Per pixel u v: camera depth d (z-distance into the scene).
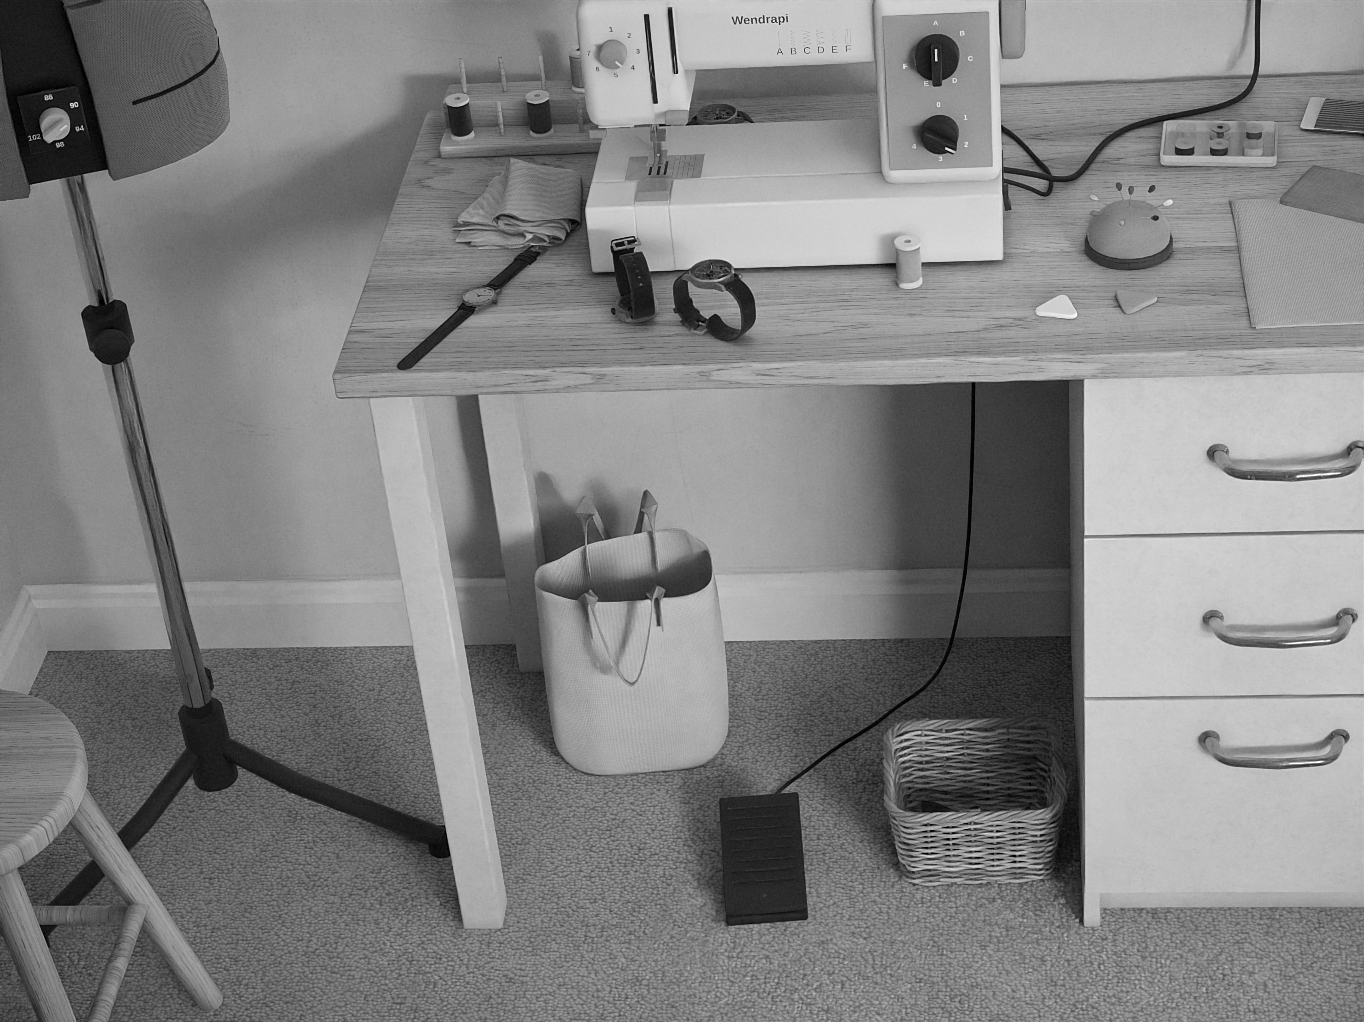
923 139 2.549
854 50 2.551
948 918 2.969
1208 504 2.589
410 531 2.710
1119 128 2.835
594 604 3.020
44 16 2.540
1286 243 2.610
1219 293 2.549
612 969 2.949
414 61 3.000
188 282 3.191
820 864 3.057
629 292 2.624
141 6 2.551
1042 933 2.938
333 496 3.351
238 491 3.360
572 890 3.057
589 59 2.576
